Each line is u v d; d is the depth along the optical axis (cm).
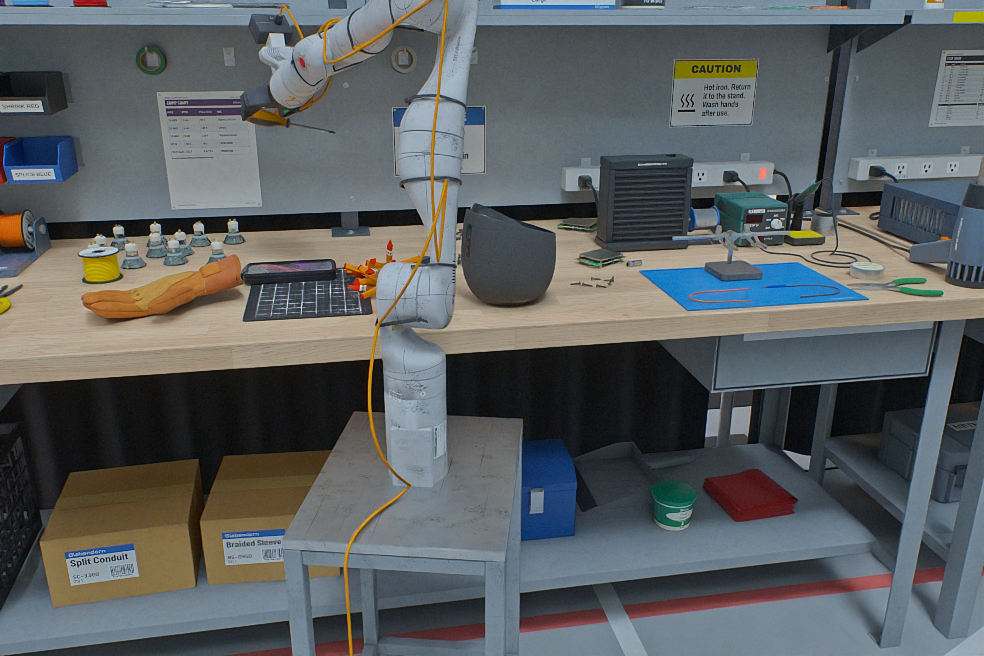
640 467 228.0
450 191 117.7
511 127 202.4
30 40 177.9
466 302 153.5
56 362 130.0
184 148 190.3
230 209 196.8
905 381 271.0
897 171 220.3
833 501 213.6
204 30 183.2
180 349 132.9
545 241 146.7
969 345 268.6
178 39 182.9
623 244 185.5
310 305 151.1
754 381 162.6
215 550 179.2
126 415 225.5
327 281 164.8
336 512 119.9
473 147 202.1
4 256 181.4
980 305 157.7
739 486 214.6
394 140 198.1
